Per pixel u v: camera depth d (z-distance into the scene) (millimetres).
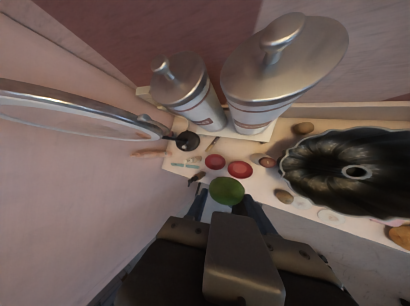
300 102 236
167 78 121
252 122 153
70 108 94
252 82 86
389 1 79
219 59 156
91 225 313
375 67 130
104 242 368
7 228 188
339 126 264
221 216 65
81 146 242
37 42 162
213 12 102
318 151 269
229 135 306
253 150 347
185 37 131
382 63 124
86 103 98
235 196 127
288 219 934
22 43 153
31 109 101
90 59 205
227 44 131
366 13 87
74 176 247
